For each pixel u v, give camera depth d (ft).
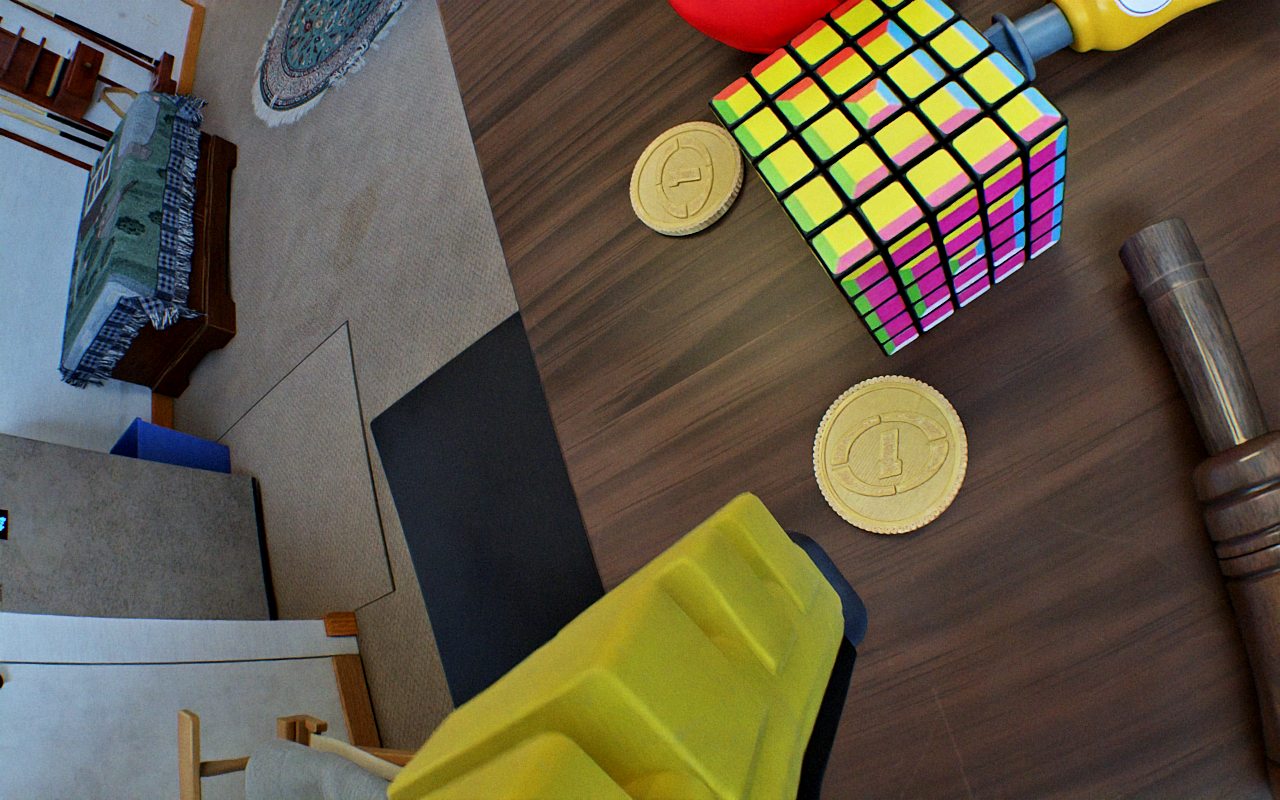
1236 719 0.418
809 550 0.208
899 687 0.576
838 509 0.628
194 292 6.755
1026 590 0.538
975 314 0.609
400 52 6.502
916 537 0.598
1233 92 0.500
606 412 0.797
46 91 7.369
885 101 0.475
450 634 1.549
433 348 5.206
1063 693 0.502
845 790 0.577
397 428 1.701
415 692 4.638
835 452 0.640
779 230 0.731
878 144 0.472
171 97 7.248
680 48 0.855
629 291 0.815
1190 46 0.527
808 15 0.599
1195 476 0.440
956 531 0.581
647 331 0.791
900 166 0.460
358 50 6.947
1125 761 0.460
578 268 0.862
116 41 8.561
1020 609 0.538
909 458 0.606
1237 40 0.500
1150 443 0.506
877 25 0.490
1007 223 0.500
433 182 5.662
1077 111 0.584
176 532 5.056
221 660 3.998
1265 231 0.473
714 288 0.758
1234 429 0.414
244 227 7.496
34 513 4.014
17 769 2.532
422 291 5.417
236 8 10.044
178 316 6.374
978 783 0.520
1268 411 0.453
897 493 0.605
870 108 0.480
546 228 0.905
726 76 0.808
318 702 4.478
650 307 0.795
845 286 0.481
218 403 6.948
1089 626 0.504
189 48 10.445
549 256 0.891
